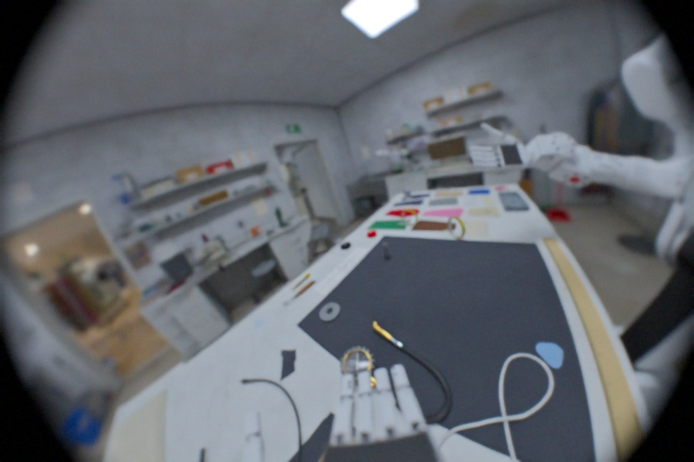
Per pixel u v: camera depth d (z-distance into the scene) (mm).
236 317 1683
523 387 138
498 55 1378
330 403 215
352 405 110
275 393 242
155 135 1178
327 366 286
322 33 1188
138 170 1091
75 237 2418
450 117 2203
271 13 802
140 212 1131
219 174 1640
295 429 178
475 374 189
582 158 237
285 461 131
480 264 410
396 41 1521
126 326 1711
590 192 1216
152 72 743
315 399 225
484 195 849
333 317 403
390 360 266
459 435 124
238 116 1891
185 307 1109
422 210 935
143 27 416
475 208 739
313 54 1477
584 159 233
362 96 2913
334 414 195
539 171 1699
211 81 1241
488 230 540
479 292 332
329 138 3259
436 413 161
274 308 503
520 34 1080
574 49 782
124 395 648
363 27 1209
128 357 1096
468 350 230
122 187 882
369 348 303
